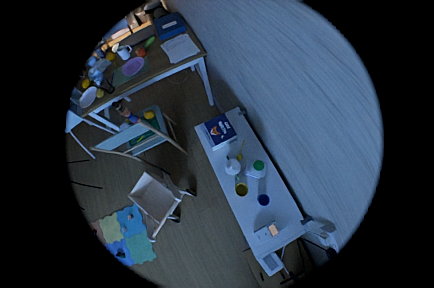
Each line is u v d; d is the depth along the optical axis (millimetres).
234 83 797
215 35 705
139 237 1278
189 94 1787
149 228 885
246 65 559
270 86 471
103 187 1471
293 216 634
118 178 1496
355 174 284
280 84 415
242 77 654
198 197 1387
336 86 246
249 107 750
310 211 593
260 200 666
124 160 1560
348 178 310
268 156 734
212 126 744
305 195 580
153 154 1561
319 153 384
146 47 1055
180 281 1134
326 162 370
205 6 620
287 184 730
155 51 1058
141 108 1773
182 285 1118
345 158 298
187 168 1486
